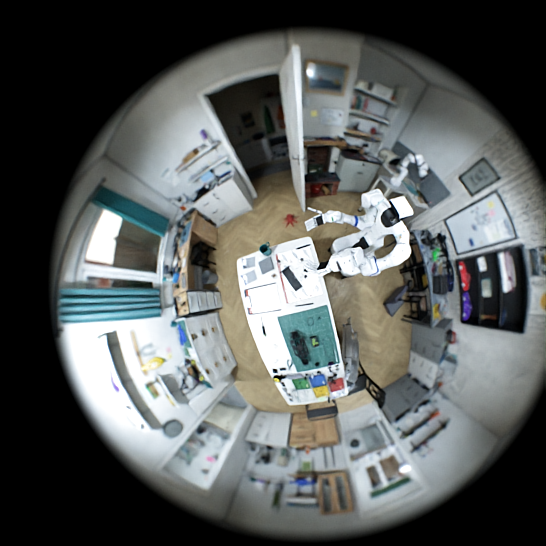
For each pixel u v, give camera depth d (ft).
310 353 2.676
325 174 4.254
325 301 2.781
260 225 5.478
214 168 2.218
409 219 4.012
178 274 2.769
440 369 2.116
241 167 2.984
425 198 2.472
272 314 2.762
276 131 3.332
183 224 3.032
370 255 4.027
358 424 4.292
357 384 3.442
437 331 2.833
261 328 2.736
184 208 2.609
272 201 5.606
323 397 2.540
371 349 4.982
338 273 5.272
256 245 5.392
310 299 2.786
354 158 2.767
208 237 4.500
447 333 2.286
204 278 4.598
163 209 1.722
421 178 1.555
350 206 5.561
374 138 1.586
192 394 1.637
